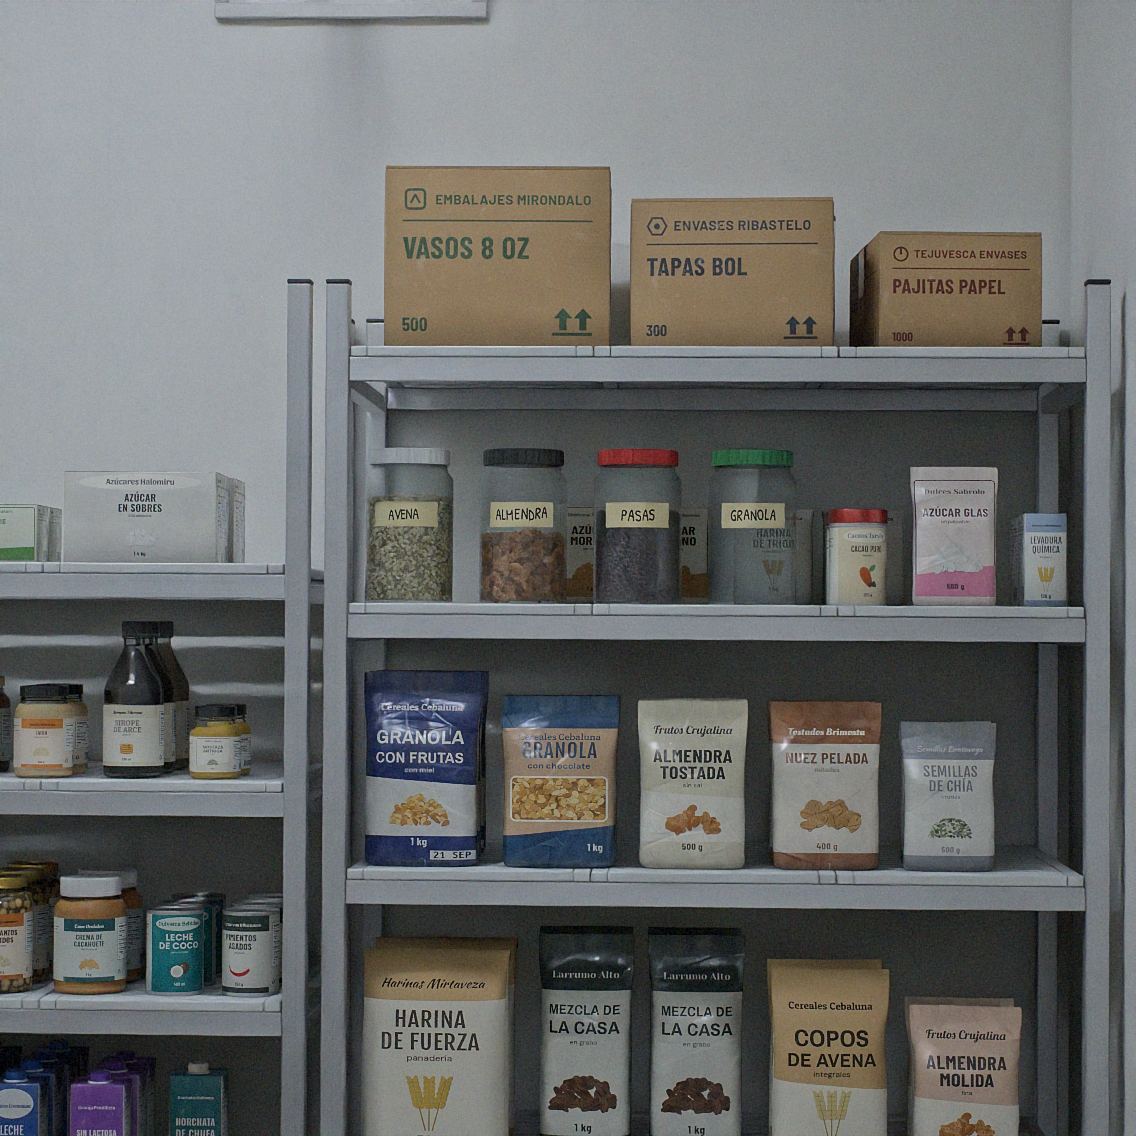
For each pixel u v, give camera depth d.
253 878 4.042
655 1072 3.657
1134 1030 3.420
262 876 4.041
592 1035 3.656
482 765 3.752
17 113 4.078
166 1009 3.540
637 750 4.022
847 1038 3.546
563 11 4.048
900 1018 3.999
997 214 4.016
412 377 3.545
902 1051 3.998
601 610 3.527
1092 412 3.505
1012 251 3.610
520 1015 4.022
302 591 3.541
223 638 4.050
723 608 3.521
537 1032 4.020
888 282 3.604
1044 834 3.958
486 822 4.029
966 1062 3.543
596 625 3.529
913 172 4.022
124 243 4.068
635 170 4.039
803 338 3.579
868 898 3.508
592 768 3.562
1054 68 4.017
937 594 3.547
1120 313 3.556
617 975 3.688
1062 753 3.997
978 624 3.509
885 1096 3.553
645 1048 4.013
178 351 4.061
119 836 4.051
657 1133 3.653
